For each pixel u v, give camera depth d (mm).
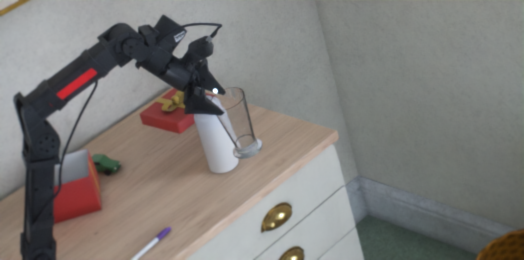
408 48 3414
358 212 3889
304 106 3651
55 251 2409
